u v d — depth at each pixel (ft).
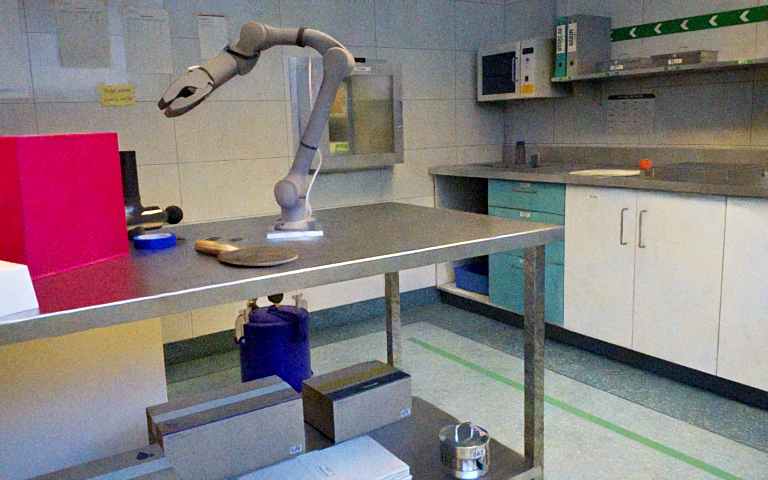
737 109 10.115
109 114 9.769
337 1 11.665
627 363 10.161
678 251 8.990
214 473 5.813
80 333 7.096
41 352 6.881
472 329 12.056
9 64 8.948
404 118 12.810
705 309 8.764
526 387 5.842
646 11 11.192
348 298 12.599
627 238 9.646
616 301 9.949
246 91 10.921
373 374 6.979
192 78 5.061
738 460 7.241
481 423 8.334
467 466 5.697
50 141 4.173
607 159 12.171
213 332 11.131
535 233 5.328
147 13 9.881
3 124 9.006
